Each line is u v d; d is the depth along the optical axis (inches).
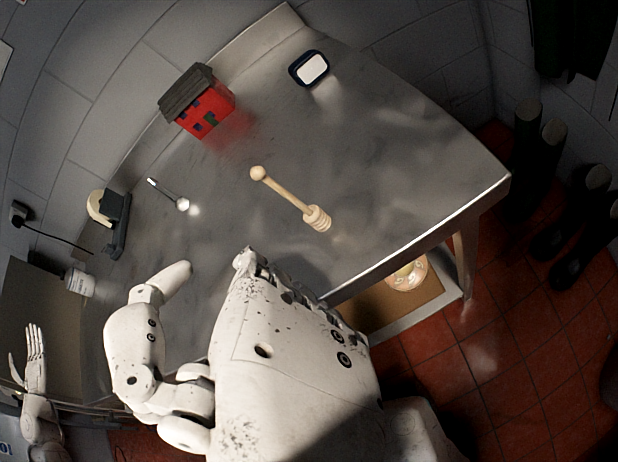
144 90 22.02
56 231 29.45
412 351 36.25
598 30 6.66
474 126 41.43
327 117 13.97
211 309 13.35
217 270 14.15
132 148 25.89
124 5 13.70
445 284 30.44
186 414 2.35
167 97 18.78
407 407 21.72
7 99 12.24
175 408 2.30
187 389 2.55
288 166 14.09
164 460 52.79
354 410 3.10
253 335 3.14
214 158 19.15
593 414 14.02
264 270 4.96
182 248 17.03
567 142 23.46
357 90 13.59
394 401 25.49
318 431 2.45
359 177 11.37
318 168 12.86
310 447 2.21
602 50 7.94
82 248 32.13
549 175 26.78
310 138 14.02
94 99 19.77
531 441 19.28
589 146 18.84
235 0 18.04
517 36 19.77
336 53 16.36
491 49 27.23
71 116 19.54
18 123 15.37
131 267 21.50
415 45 26.70
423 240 9.09
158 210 21.85
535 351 25.46
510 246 33.20
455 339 33.40
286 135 15.28
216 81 20.13
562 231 25.88
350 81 14.22
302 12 21.00
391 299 33.63
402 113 11.35
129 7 14.16
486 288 33.46
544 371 23.30
